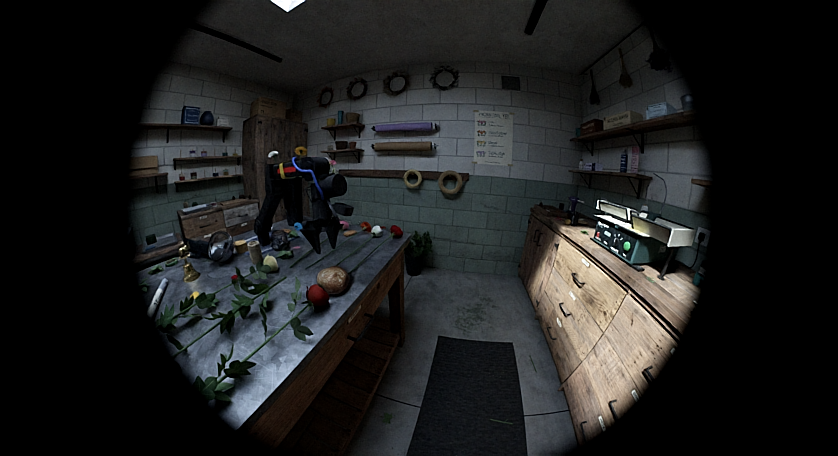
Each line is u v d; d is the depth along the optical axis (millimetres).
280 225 919
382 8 882
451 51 1472
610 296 480
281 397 149
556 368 695
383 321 1055
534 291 1325
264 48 1006
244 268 448
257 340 223
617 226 588
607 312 465
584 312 624
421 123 1786
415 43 1367
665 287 255
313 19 865
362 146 2124
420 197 2056
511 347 969
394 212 2171
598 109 1116
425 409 584
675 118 297
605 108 1014
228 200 1483
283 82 1800
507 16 854
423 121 1890
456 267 2102
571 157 1540
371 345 846
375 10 897
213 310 235
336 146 2017
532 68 1460
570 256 900
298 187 914
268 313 306
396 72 1797
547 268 1185
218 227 1137
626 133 762
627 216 563
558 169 1608
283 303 356
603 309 497
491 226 1910
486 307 1447
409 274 1990
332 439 284
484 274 2012
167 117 611
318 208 452
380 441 386
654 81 421
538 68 1439
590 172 1141
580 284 733
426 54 1560
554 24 771
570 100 1415
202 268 357
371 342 869
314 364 269
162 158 652
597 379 332
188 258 367
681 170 362
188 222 818
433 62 1720
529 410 482
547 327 900
